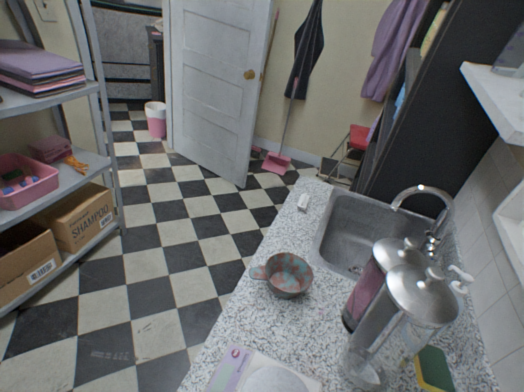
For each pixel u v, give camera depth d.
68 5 1.591
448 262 0.960
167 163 2.815
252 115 2.287
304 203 1.097
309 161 3.231
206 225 2.270
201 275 1.920
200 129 2.668
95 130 1.983
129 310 1.669
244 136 2.417
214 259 2.034
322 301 0.807
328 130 3.001
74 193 1.754
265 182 2.842
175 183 2.603
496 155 0.944
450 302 0.486
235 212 2.439
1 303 1.443
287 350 0.690
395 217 1.189
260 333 0.710
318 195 1.185
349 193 1.226
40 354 1.454
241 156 2.528
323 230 1.024
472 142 1.028
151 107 3.084
